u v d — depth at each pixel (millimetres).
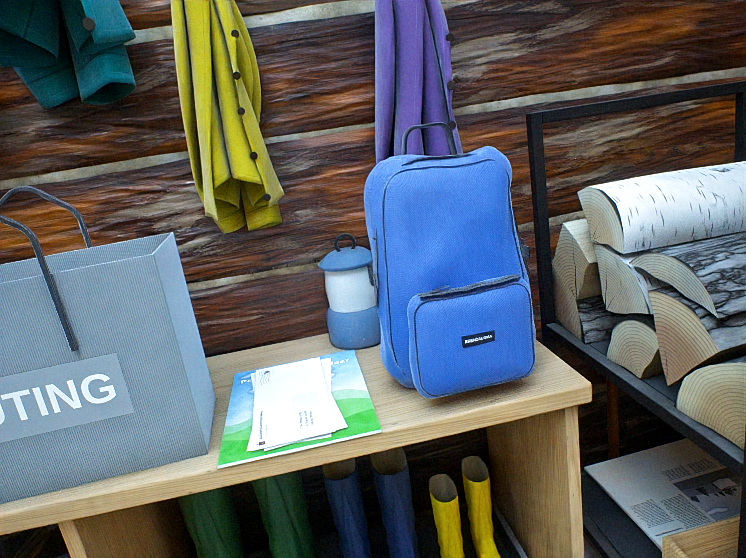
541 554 928
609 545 917
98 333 609
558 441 766
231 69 778
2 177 875
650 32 986
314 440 660
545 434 809
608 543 921
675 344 643
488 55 951
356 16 903
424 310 642
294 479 913
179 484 639
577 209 1056
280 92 910
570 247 852
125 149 892
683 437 1232
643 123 1029
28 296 584
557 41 965
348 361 869
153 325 620
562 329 943
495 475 1125
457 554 940
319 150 942
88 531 683
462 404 695
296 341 1001
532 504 927
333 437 660
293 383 814
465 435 1133
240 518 1100
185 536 1068
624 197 723
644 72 1003
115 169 905
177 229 939
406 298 684
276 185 857
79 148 879
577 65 982
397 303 691
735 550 807
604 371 798
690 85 1027
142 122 887
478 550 987
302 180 948
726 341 576
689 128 1044
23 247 904
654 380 735
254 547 1125
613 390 1108
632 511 951
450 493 975
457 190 671
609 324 875
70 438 631
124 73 776
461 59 946
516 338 668
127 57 787
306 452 655
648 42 990
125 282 603
